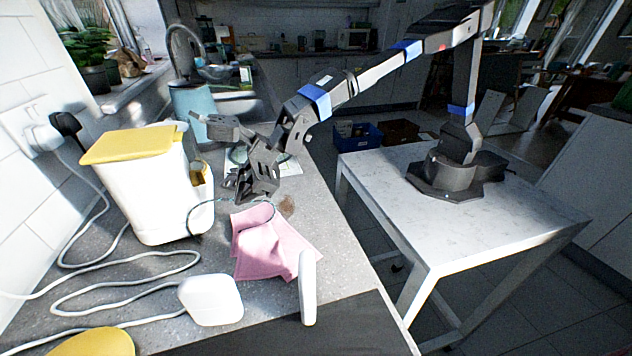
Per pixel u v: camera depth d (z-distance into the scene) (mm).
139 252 466
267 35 3200
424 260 454
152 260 451
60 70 552
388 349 331
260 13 3037
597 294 1323
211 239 493
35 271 417
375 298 390
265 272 427
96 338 325
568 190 1423
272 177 377
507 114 3768
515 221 540
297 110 354
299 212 562
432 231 514
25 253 405
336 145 2765
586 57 5069
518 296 1312
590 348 1107
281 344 335
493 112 2877
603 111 1229
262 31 3157
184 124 574
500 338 1140
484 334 1154
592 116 1272
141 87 914
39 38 508
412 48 363
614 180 1232
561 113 3485
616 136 1200
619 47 5139
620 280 1310
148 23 1449
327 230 515
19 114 426
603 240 1309
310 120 367
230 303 321
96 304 382
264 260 448
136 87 880
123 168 366
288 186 648
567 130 3243
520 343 1123
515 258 1519
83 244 482
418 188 633
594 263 1405
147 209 420
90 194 582
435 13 405
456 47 449
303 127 366
